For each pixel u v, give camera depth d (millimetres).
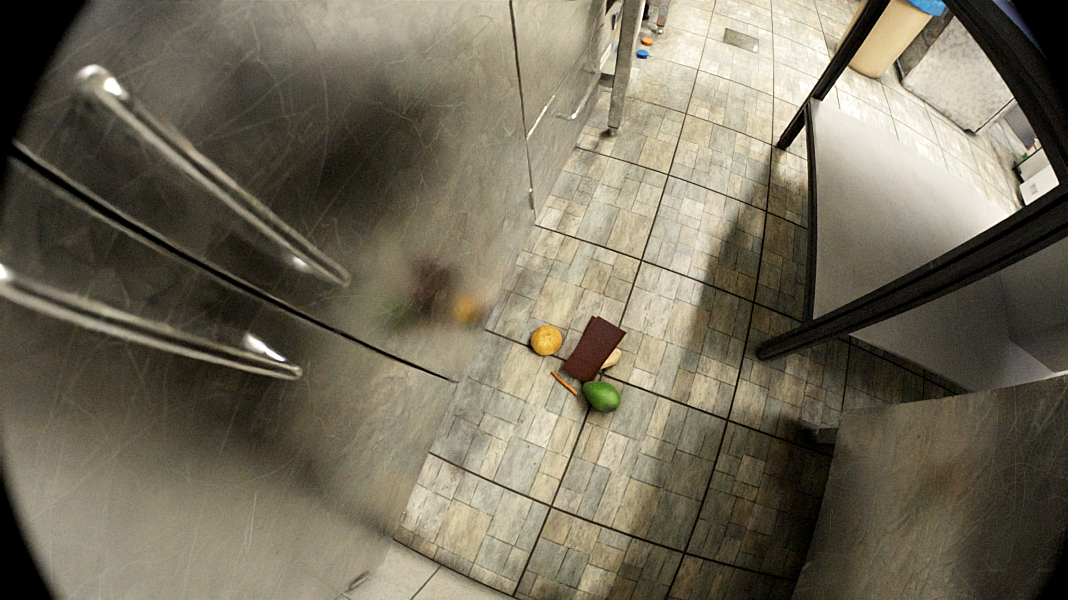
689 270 866
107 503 99
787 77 1137
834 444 614
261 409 209
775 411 747
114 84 54
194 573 159
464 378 801
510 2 301
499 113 393
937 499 308
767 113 1057
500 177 477
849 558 415
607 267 876
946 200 666
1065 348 403
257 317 187
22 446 56
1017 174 1009
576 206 937
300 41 137
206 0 82
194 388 152
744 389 767
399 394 420
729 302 836
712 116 1047
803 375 769
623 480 719
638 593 639
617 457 735
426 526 699
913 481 362
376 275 297
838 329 513
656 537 676
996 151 1068
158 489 133
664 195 941
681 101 1072
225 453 183
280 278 196
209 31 91
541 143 581
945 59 892
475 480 729
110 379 101
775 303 830
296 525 276
